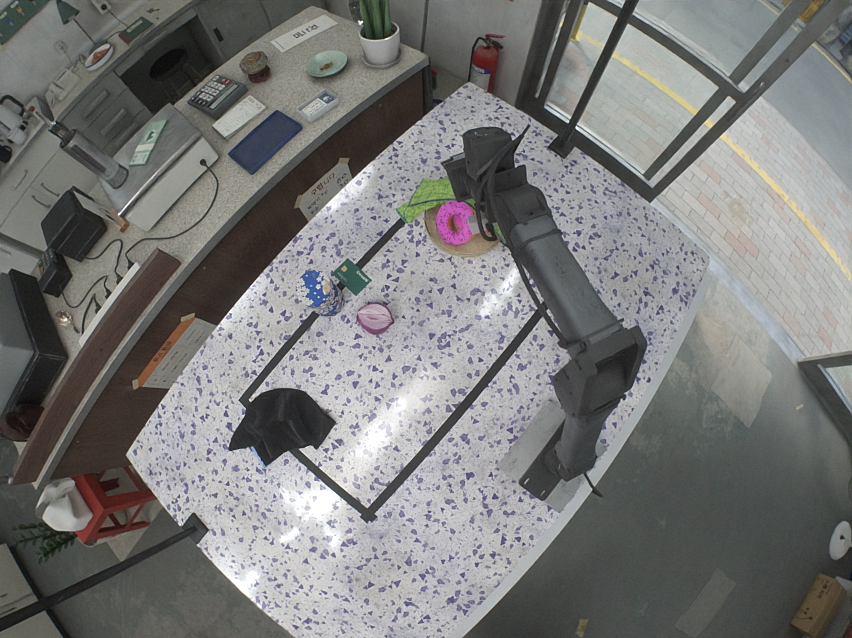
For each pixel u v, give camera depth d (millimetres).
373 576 647
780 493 1428
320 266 801
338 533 668
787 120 2114
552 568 1382
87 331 608
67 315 676
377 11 689
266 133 801
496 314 781
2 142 1022
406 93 972
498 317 779
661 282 806
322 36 904
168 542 541
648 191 1719
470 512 685
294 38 903
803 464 1462
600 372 383
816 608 1115
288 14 1820
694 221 1799
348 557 656
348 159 1003
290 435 709
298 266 800
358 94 836
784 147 2021
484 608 634
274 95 841
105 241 738
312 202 1016
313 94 838
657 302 794
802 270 1757
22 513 1288
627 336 341
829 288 1735
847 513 1361
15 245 1228
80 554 1276
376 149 1082
